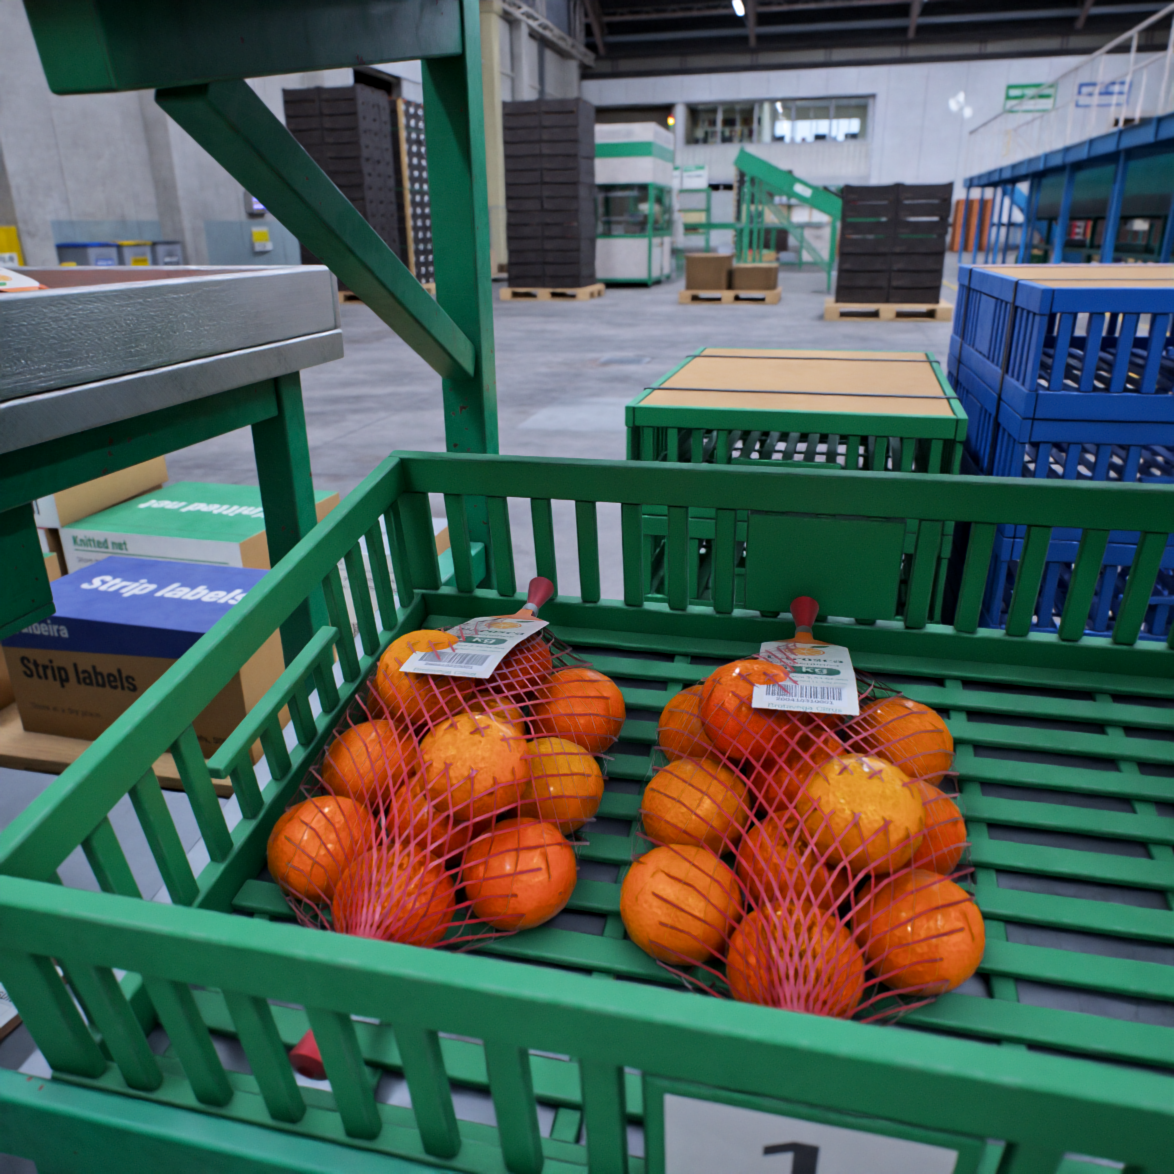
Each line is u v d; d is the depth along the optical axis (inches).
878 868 15.85
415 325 27.74
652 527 47.20
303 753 21.60
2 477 23.51
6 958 13.53
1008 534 42.94
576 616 26.83
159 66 16.06
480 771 17.26
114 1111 14.25
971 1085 9.92
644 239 550.02
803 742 19.45
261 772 22.88
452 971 11.31
